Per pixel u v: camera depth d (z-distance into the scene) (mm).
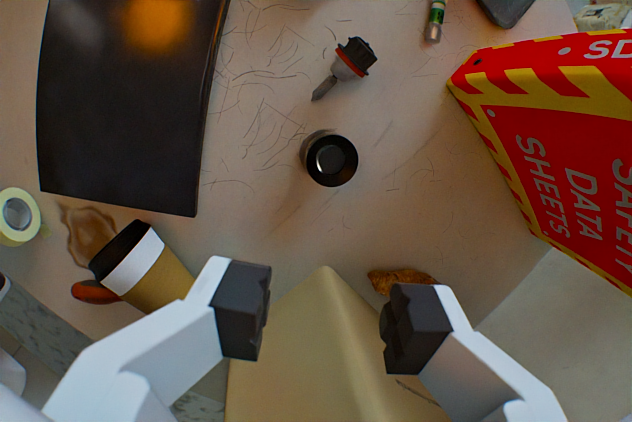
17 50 115
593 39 80
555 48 104
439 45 187
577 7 724
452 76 195
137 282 160
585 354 407
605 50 72
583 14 663
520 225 286
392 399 139
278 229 229
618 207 113
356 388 129
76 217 188
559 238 227
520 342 574
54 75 130
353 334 169
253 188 211
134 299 164
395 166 225
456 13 177
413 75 195
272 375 180
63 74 132
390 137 214
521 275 329
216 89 176
